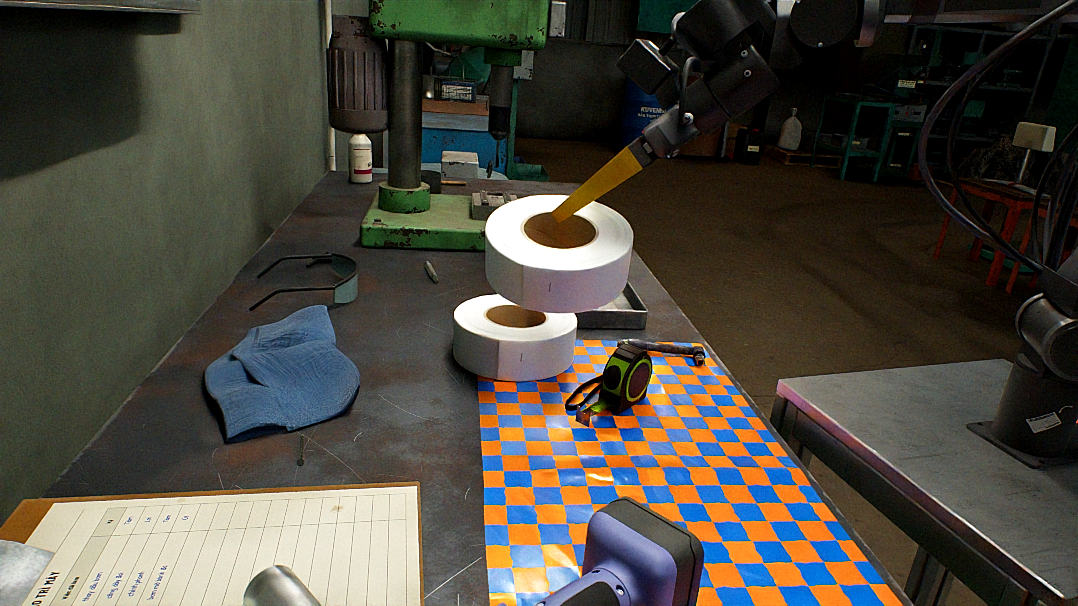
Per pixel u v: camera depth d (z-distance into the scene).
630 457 0.698
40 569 0.497
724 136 7.891
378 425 0.719
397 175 1.335
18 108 0.630
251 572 0.511
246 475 0.625
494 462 0.673
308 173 1.917
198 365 0.808
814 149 7.957
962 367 0.885
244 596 0.454
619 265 0.700
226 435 0.671
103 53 0.779
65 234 0.714
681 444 0.729
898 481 0.650
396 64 1.263
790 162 8.129
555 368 0.844
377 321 0.966
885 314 3.570
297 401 0.737
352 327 0.941
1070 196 0.676
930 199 6.726
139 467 0.624
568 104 8.352
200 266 1.105
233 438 0.672
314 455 0.662
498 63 1.277
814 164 8.132
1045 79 8.922
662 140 0.660
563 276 0.673
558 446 0.707
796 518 0.628
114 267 0.821
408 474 0.645
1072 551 0.559
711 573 0.553
